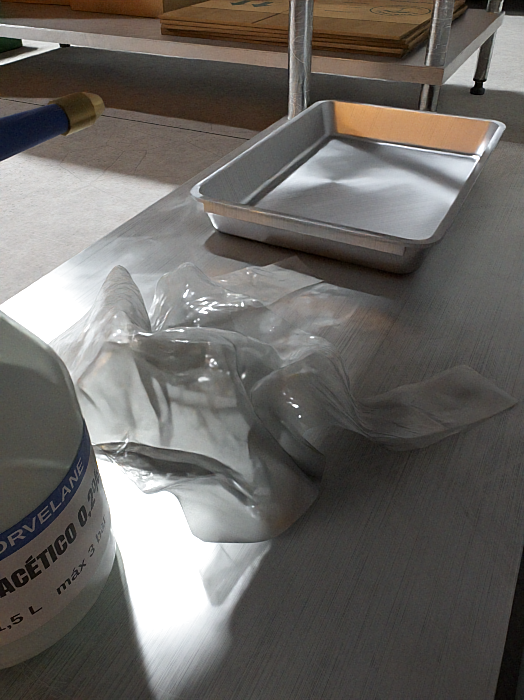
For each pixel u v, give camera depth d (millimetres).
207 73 1864
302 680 299
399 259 580
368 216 701
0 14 1609
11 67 1964
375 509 379
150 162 1281
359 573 344
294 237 623
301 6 884
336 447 420
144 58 2035
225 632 318
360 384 472
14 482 236
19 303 571
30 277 915
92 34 1391
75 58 2051
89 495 292
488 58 1577
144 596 335
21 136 250
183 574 345
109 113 1557
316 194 753
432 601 330
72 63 1995
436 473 401
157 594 336
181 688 297
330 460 411
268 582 341
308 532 366
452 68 1149
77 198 1141
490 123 818
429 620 322
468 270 606
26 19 1544
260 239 650
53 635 298
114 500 387
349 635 316
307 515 376
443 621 321
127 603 332
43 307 565
